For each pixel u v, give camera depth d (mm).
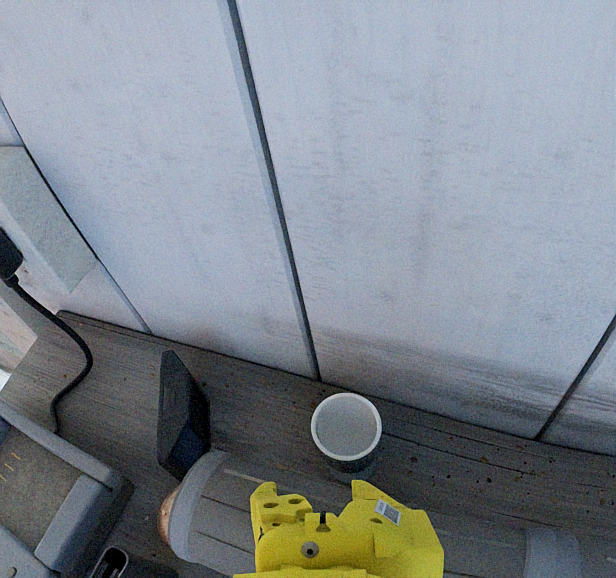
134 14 184
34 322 545
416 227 224
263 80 191
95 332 475
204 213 277
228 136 222
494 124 169
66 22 197
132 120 237
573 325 236
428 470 342
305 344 364
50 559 285
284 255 283
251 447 373
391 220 226
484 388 316
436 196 205
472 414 352
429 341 296
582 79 140
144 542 337
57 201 326
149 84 214
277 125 206
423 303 268
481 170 187
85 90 231
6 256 310
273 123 206
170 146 242
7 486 345
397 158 197
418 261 242
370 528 152
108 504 332
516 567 203
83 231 349
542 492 318
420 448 354
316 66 177
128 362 445
